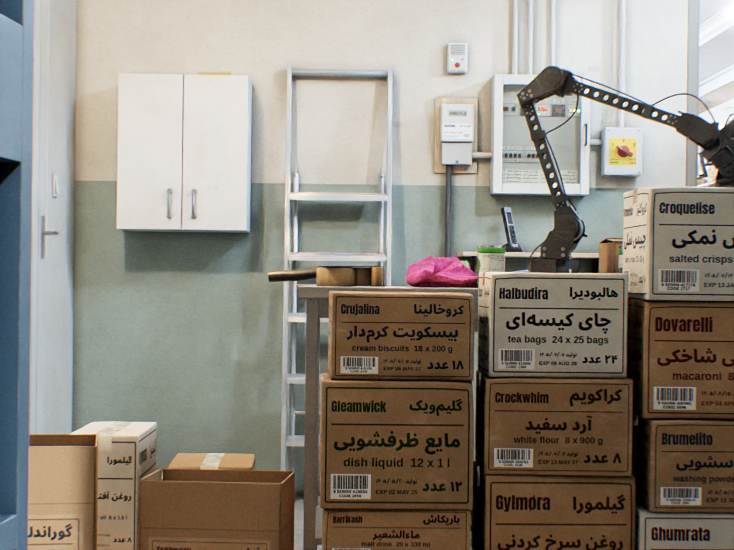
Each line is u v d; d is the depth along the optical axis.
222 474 3.610
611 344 3.457
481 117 6.092
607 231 6.105
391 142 5.985
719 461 3.435
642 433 3.507
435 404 3.431
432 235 6.087
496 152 5.980
